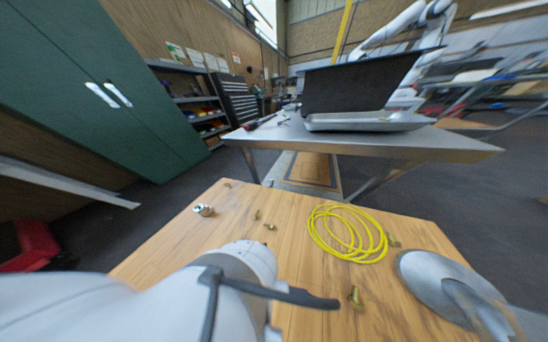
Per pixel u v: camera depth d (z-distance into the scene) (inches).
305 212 10.46
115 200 35.06
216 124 83.47
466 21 122.75
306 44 173.25
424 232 8.22
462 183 35.88
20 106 22.51
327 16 147.95
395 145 8.18
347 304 5.79
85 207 41.93
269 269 3.51
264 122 19.84
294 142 10.95
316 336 5.11
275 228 9.44
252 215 10.68
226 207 11.76
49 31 23.15
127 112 35.27
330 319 5.45
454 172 40.35
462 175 38.79
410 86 37.98
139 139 39.26
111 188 47.27
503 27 118.94
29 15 21.36
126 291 1.99
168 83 49.58
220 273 2.20
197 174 54.65
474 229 24.88
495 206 28.76
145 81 37.10
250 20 90.78
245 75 103.82
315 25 156.63
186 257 8.22
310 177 31.69
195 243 8.99
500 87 121.70
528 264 19.69
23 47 21.56
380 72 12.66
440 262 5.91
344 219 9.36
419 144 7.88
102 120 31.52
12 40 20.70
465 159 7.44
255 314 2.06
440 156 7.78
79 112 28.21
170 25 51.09
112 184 47.24
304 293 3.00
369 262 6.98
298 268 7.15
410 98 39.29
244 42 93.84
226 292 2.06
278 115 25.43
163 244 9.14
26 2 20.93
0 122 27.93
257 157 64.52
